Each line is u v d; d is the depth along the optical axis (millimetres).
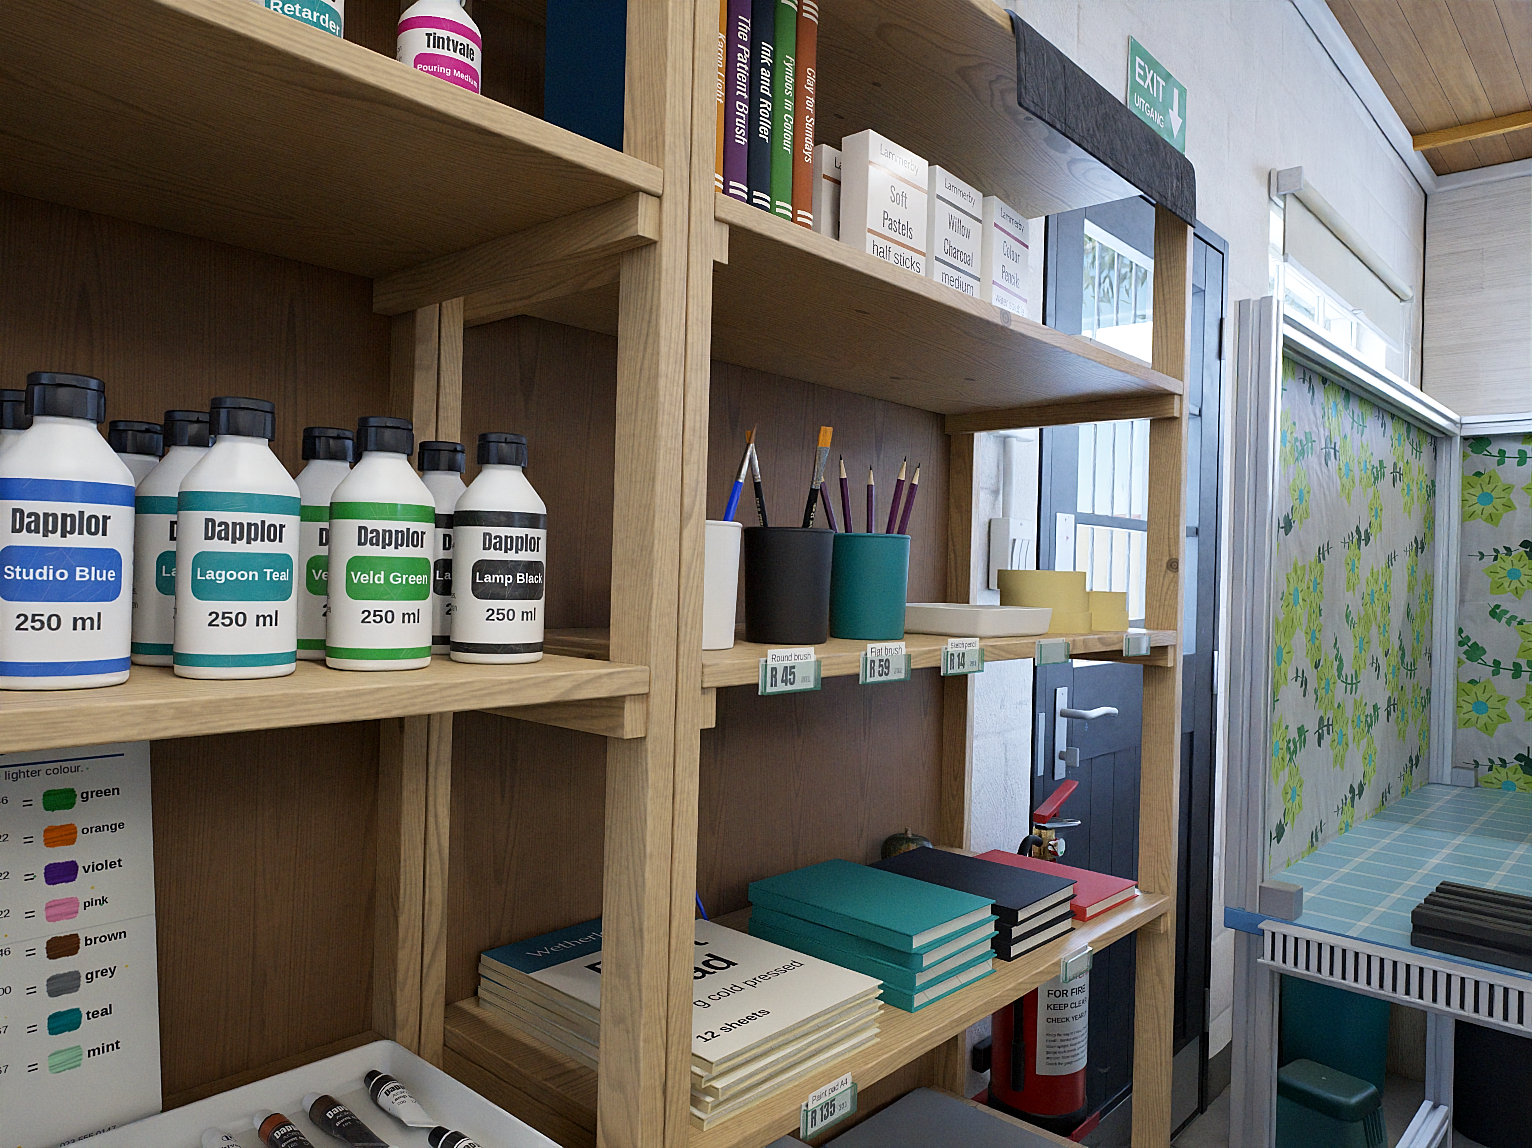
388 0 898
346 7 871
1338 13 3000
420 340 882
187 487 535
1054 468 1867
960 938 1027
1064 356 1128
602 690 644
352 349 880
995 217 1093
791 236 768
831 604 1011
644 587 680
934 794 1560
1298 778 1508
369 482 596
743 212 730
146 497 589
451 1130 737
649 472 679
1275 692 1425
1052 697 1877
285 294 837
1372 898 1343
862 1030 897
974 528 1555
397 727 885
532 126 599
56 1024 697
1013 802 1776
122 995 727
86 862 724
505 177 648
